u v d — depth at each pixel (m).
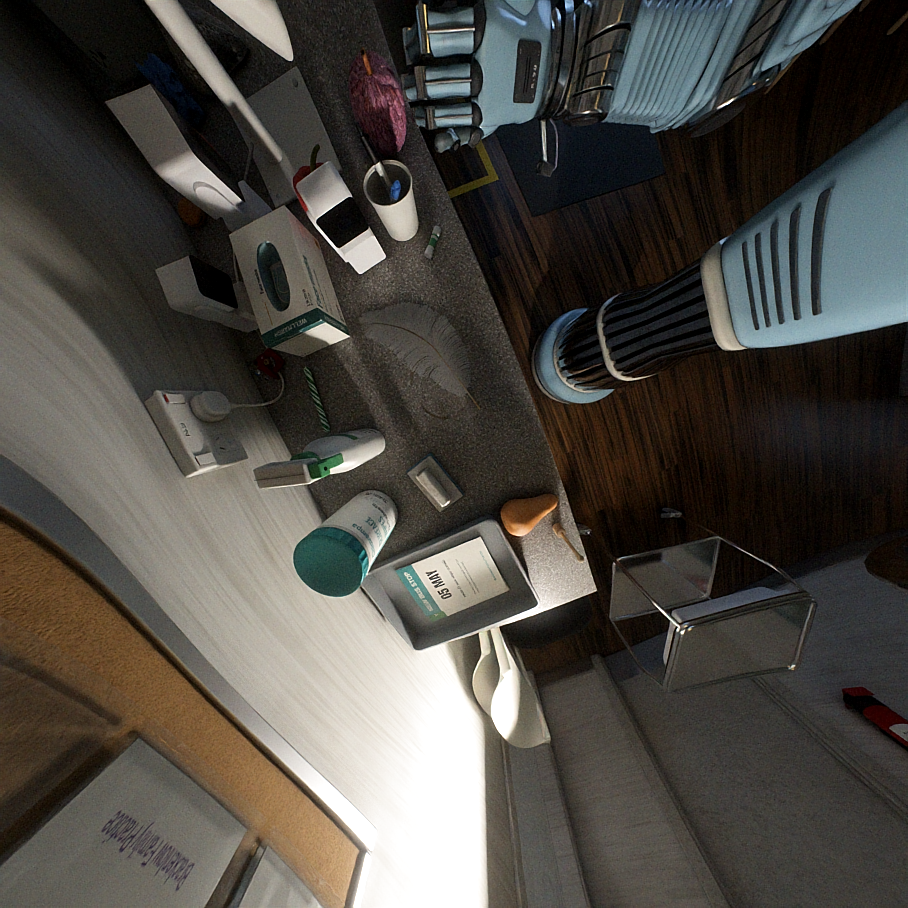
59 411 0.171
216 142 0.312
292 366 0.392
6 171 0.213
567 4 0.203
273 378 0.396
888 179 0.201
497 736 0.705
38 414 0.164
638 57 0.235
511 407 0.411
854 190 0.212
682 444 1.345
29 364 0.170
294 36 0.290
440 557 0.462
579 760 1.166
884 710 0.933
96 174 0.265
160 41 0.289
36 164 0.230
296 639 0.292
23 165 0.223
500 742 0.704
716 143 1.001
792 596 0.686
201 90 0.295
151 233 0.288
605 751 1.159
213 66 0.234
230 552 0.262
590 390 0.988
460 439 0.422
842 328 0.242
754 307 0.310
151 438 0.220
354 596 0.437
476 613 0.499
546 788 1.066
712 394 1.282
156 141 0.214
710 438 1.338
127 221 0.268
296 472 0.211
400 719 0.388
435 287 0.369
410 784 0.334
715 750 1.038
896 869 0.827
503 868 0.454
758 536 1.496
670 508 1.381
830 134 1.008
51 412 0.169
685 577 1.108
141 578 0.178
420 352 0.387
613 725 1.251
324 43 0.290
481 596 0.483
